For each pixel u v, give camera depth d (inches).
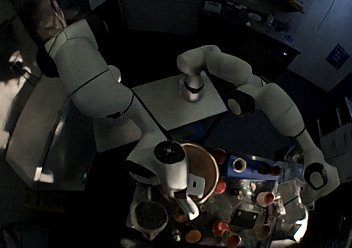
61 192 53.87
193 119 36.00
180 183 13.78
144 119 15.63
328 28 40.01
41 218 44.61
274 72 72.17
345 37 33.92
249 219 23.92
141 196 26.37
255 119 73.22
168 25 88.65
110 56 51.76
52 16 21.67
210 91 39.56
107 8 36.96
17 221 26.98
